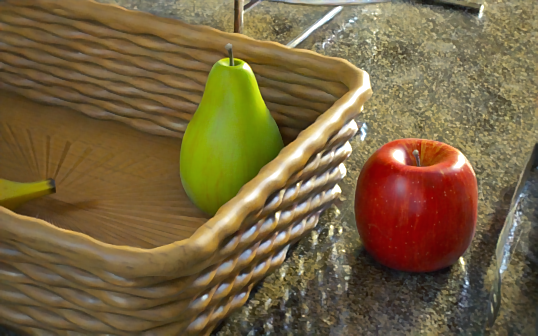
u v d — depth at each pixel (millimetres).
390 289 696
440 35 1032
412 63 979
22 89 890
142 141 833
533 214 775
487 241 745
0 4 874
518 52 1005
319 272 709
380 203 687
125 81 845
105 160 808
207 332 638
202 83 811
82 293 597
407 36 1028
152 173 794
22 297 620
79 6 838
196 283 595
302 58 770
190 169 730
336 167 750
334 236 744
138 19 818
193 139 728
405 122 885
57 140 830
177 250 565
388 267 716
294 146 659
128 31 826
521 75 965
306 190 697
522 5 1101
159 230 733
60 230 577
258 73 792
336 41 1014
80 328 615
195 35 801
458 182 685
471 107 910
